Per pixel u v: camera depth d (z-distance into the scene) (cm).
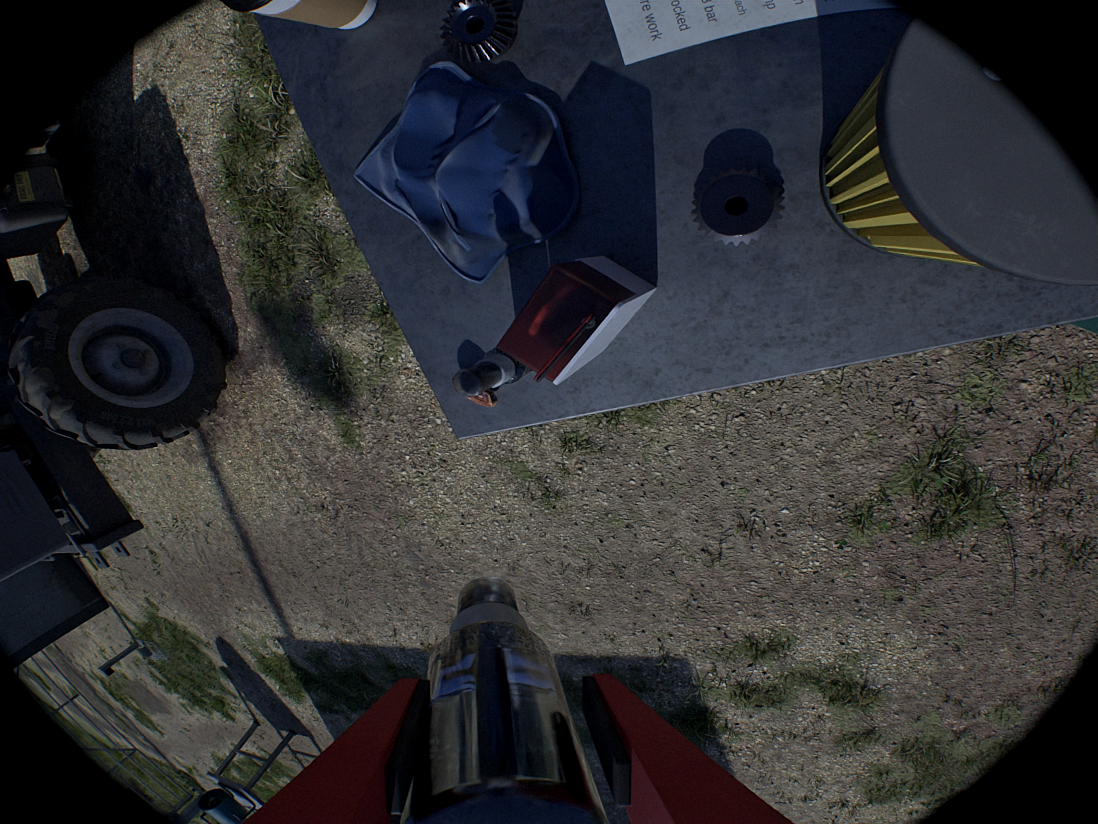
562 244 34.8
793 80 26.1
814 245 29.6
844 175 21.7
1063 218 11.8
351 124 35.9
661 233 32.3
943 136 12.1
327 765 5.8
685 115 28.8
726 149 28.9
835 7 23.3
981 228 12.8
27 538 125.8
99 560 157.8
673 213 31.5
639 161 30.8
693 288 33.1
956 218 12.9
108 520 150.4
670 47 27.2
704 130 28.8
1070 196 11.4
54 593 299.0
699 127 28.9
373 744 6.5
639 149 30.5
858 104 19.8
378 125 35.3
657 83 28.5
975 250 13.1
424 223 35.0
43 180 121.3
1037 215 12.1
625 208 32.4
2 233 114.8
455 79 31.3
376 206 38.2
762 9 24.7
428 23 30.9
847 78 25.1
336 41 33.4
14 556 121.5
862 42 23.8
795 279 30.8
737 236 29.6
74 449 146.5
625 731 7.0
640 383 37.2
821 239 29.3
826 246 29.4
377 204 38.1
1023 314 26.9
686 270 32.8
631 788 6.4
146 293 144.1
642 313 34.9
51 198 123.8
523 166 30.4
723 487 127.2
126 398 136.5
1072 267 12.2
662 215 31.8
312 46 34.1
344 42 33.2
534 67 30.3
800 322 31.7
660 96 28.8
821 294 30.6
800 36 24.8
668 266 33.1
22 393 115.1
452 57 31.5
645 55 27.9
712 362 34.8
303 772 5.6
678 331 34.6
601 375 37.9
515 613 14.0
